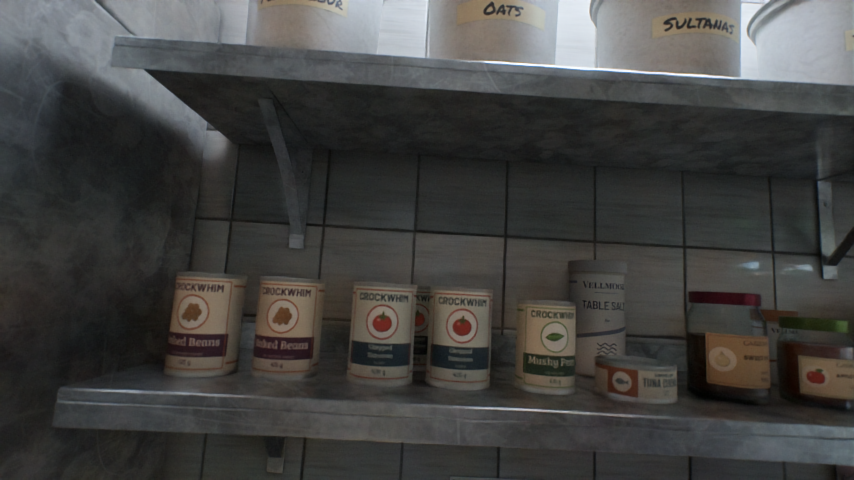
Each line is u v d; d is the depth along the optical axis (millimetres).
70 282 464
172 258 655
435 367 497
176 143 647
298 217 704
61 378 460
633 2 571
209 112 611
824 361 500
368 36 572
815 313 741
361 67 453
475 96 516
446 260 733
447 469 690
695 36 533
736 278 744
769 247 753
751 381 494
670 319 732
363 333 487
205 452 682
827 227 756
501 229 743
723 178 767
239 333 514
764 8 641
